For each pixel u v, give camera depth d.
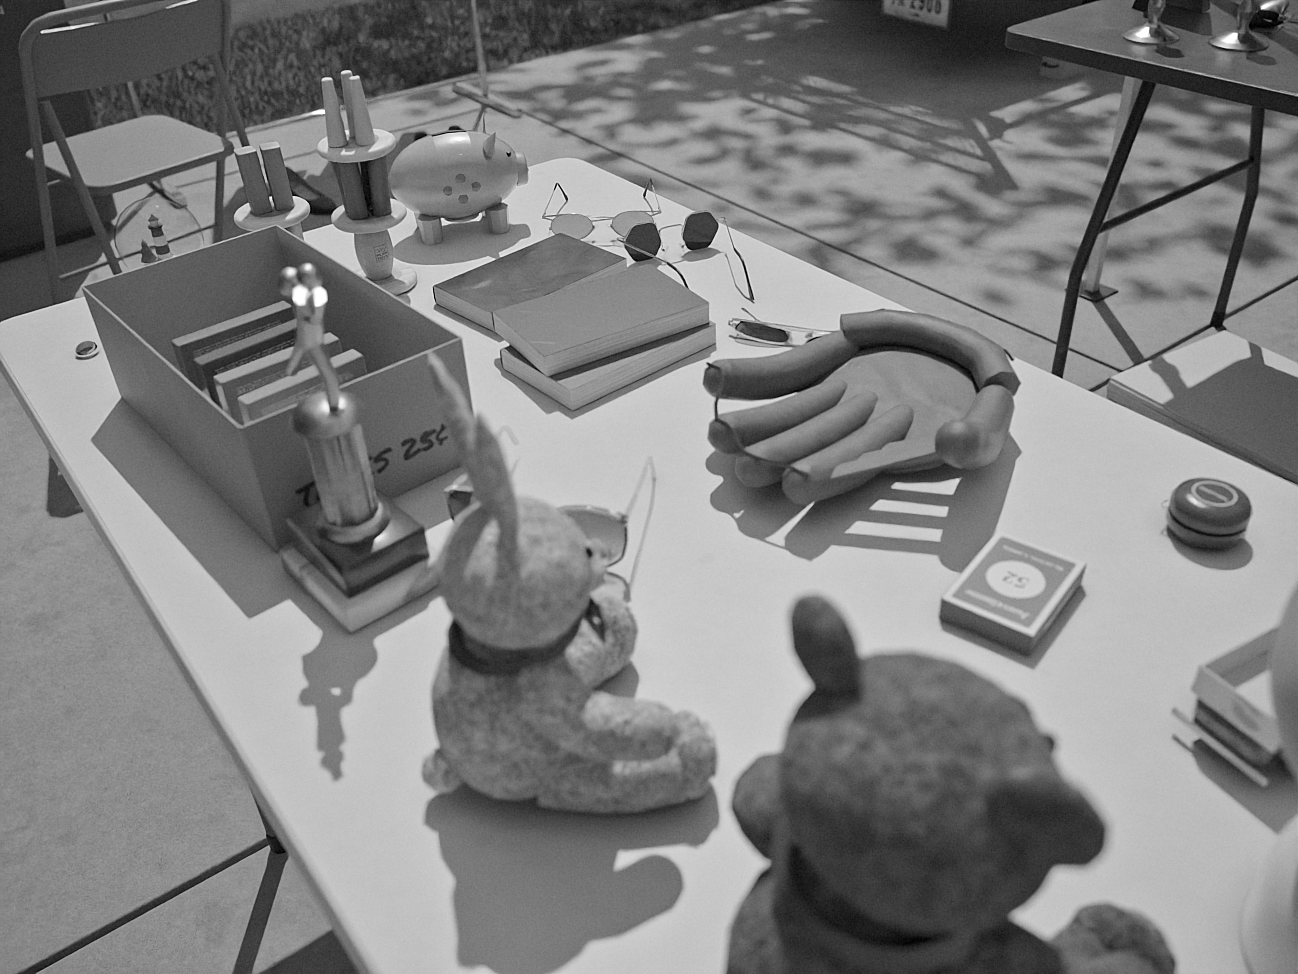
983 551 0.821
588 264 1.236
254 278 1.130
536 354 1.046
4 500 2.264
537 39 4.879
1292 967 0.538
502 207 1.357
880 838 0.402
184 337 1.025
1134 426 0.976
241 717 0.746
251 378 0.971
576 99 4.204
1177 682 0.736
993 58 4.396
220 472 0.913
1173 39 1.887
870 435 0.913
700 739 0.651
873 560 0.847
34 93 2.273
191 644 0.805
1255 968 0.568
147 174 2.461
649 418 1.020
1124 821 0.651
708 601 0.818
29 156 2.585
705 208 3.316
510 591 0.579
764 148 3.700
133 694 1.811
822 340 1.015
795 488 0.852
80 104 3.145
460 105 4.205
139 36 2.325
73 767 1.694
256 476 0.843
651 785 0.649
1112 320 2.667
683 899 0.622
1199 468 0.923
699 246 1.306
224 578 0.863
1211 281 2.805
